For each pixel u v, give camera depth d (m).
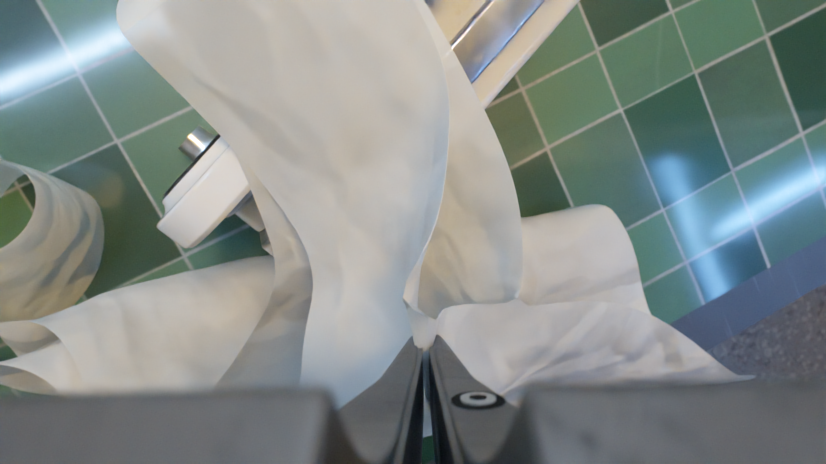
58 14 0.289
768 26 0.361
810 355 1.289
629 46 0.346
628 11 0.344
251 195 0.195
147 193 0.304
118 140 0.300
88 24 0.292
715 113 0.360
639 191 0.356
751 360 1.263
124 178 0.302
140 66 0.298
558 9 0.216
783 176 0.373
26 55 0.289
